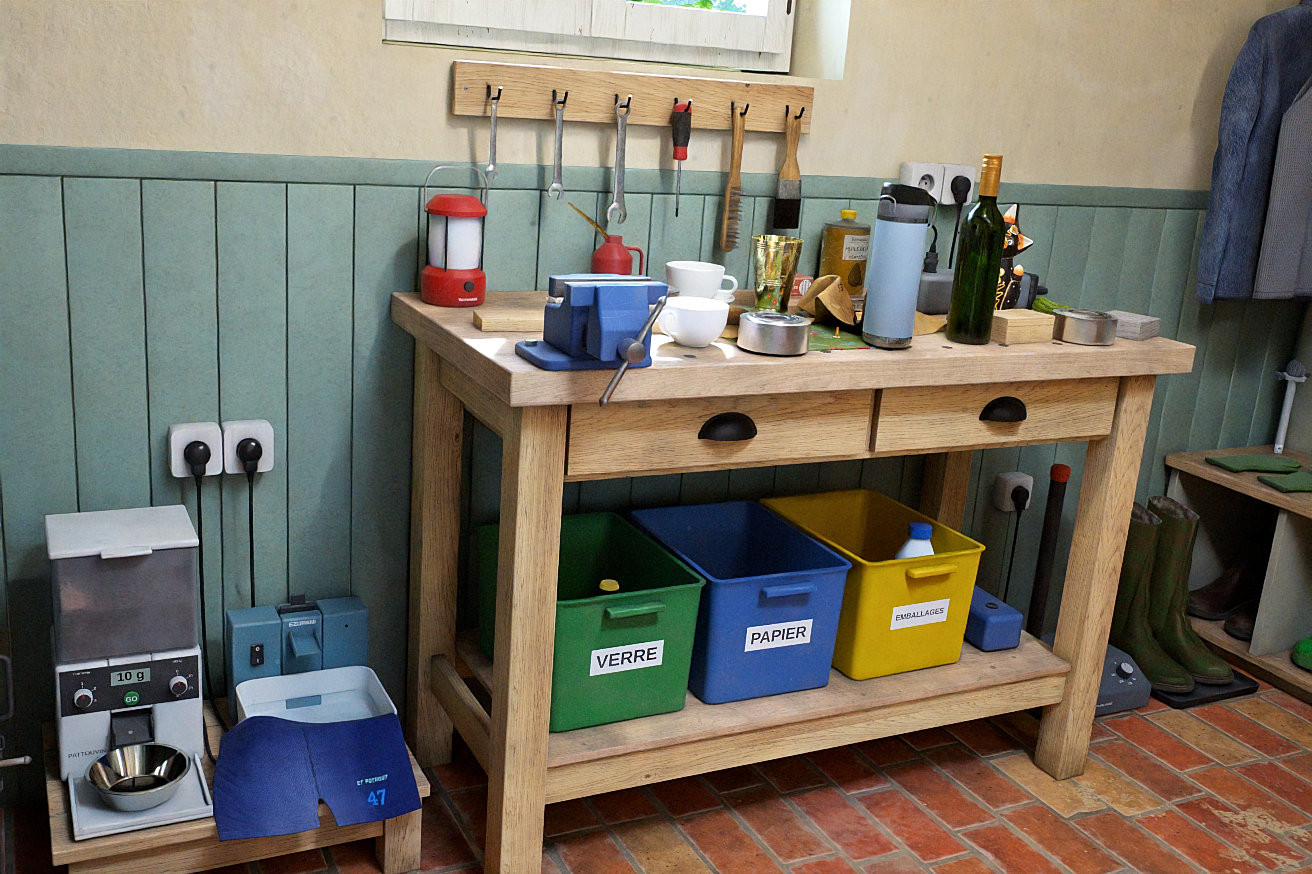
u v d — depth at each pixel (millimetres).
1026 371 2134
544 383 1748
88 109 1962
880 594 2287
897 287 2019
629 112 2287
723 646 2170
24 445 2044
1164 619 3101
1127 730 2759
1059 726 2515
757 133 2484
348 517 2318
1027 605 3166
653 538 2332
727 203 2424
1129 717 2818
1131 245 2990
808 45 2637
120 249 2028
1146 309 3068
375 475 2319
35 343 2010
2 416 2018
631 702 2118
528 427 1806
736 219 2440
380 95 2147
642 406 1891
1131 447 2362
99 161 1980
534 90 2236
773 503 2569
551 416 1817
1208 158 3035
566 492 2504
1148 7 2829
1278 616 3030
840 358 1967
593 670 2061
